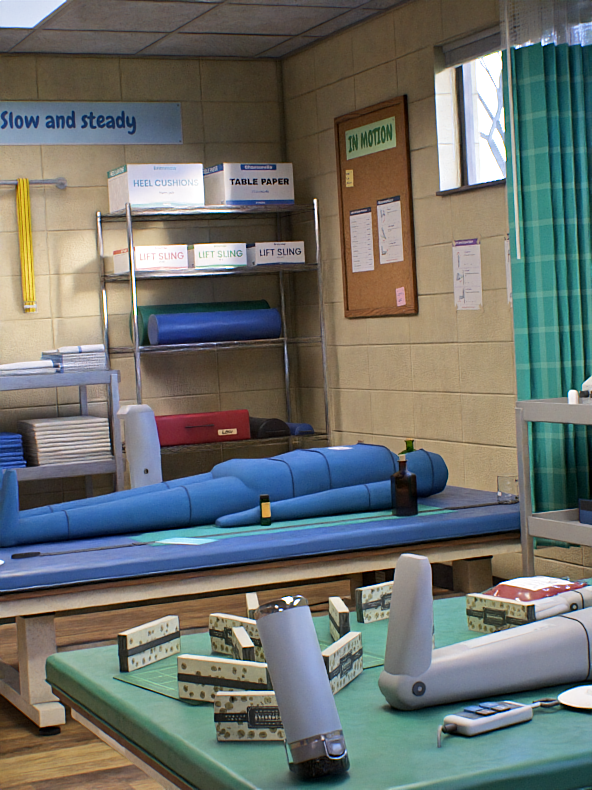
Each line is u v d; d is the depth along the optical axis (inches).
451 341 247.34
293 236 300.86
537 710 96.94
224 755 90.68
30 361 281.36
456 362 246.34
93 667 116.80
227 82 295.97
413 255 256.08
